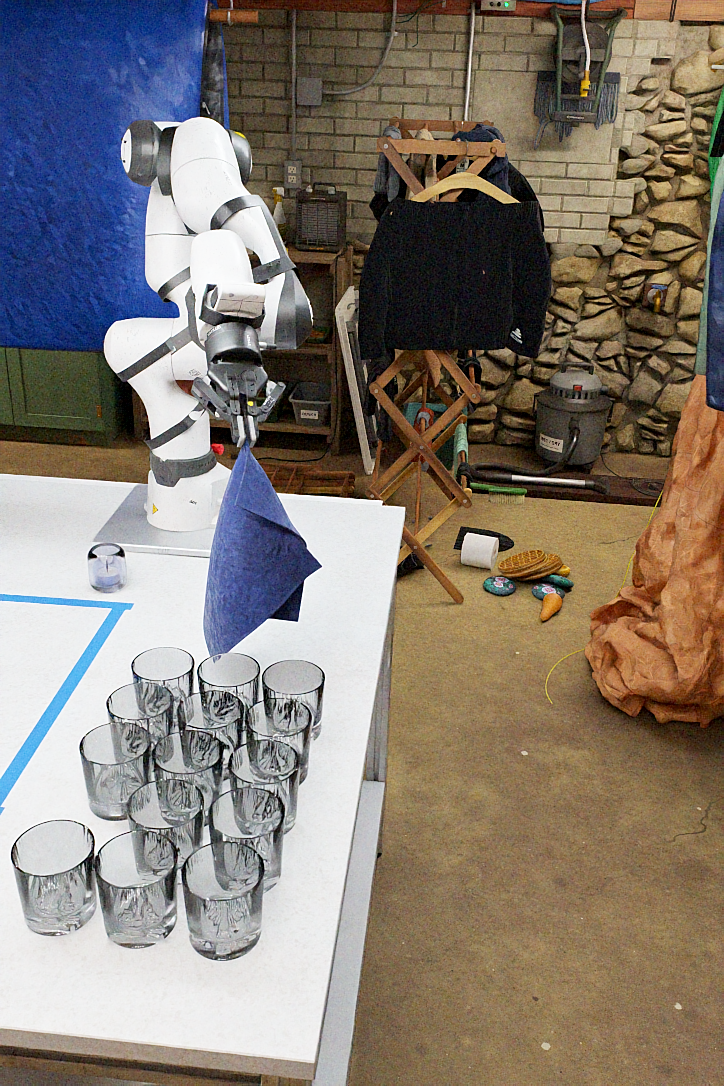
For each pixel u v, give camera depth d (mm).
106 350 1858
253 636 1669
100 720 1456
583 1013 2124
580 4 4275
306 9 4409
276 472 4351
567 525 4251
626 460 4932
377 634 1686
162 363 1848
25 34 2632
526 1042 2059
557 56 4223
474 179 3042
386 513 2114
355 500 2176
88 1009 1030
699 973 2224
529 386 4930
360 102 4546
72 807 1293
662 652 2924
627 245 4687
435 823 2618
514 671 3257
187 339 1835
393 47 4429
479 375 3593
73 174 2734
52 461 4707
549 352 4882
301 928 1129
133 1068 1035
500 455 4943
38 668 1569
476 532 4141
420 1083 1972
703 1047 2063
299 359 5084
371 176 4667
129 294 2801
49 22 2621
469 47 4376
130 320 1862
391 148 3001
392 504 4389
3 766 1360
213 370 1393
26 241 2851
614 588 3772
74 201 2761
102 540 1932
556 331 4829
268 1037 1007
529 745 2918
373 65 4470
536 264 3150
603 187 4567
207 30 2624
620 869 2494
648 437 4935
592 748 2915
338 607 1762
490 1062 2016
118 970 1073
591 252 4690
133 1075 1036
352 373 4442
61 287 2863
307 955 1097
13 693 1509
